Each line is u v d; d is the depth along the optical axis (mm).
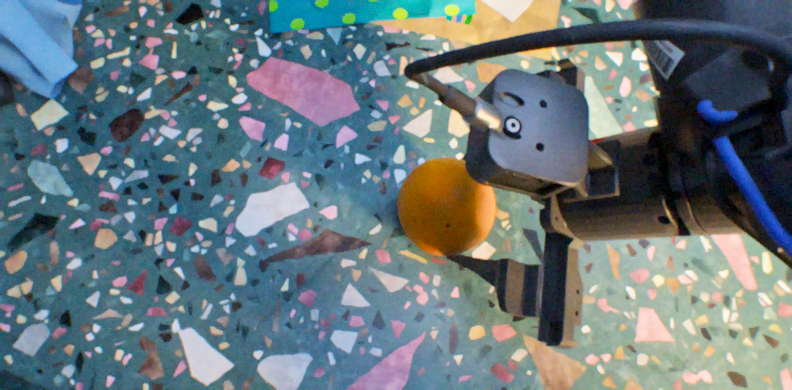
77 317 350
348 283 361
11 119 400
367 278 363
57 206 377
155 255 366
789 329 355
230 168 389
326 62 422
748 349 350
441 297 359
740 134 174
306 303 356
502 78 200
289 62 422
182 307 354
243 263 365
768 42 111
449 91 179
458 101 181
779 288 365
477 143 202
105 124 400
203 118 403
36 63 377
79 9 405
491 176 201
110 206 377
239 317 352
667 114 205
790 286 365
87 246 367
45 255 364
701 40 109
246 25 433
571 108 206
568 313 254
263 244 370
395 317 354
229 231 372
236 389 336
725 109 168
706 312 358
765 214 157
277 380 339
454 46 429
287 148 395
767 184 159
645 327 354
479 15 439
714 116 166
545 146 198
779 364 347
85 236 369
